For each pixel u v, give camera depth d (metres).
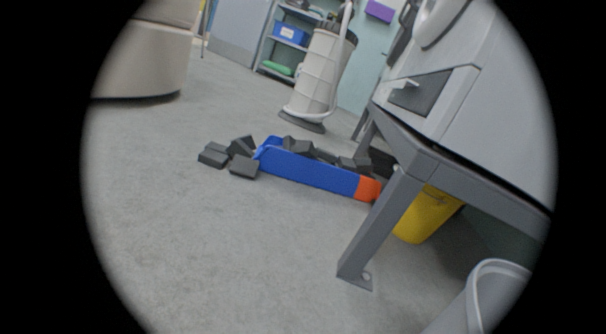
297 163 0.631
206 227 0.389
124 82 0.583
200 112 0.861
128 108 0.639
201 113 0.856
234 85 1.588
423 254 0.603
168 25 0.654
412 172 0.314
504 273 0.171
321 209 0.600
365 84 3.048
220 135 0.751
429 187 0.537
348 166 0.668
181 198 0.422
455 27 0.372
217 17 2.957
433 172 0.310
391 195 0.333
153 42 0.605
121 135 0.504
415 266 0.538
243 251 0.378
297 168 0.641
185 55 0.811
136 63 0.588
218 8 2.912
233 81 1.712
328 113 1.291
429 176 0.312
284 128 1.131
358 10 2.712
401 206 0.337
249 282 0.330
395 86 0.545
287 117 1.289
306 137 1.149
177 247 0.327
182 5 0.642
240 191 0.525
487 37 0.248
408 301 0.421
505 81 0.263
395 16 2.660
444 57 0.374
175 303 0.253
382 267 0.488
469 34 0.297
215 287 0.299
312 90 1.239
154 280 0.264
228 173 0.571
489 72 0.264
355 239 0.398
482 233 0.905
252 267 0.357
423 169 0.309
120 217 0.318
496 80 0.265
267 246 0.411
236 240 0.393
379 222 0.354
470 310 0.106
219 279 0.313
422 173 0.312
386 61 1.068
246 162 0.578
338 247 0.491
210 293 0.288
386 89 0.937
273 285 0.343
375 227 0.359
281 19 2.911
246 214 0.464
